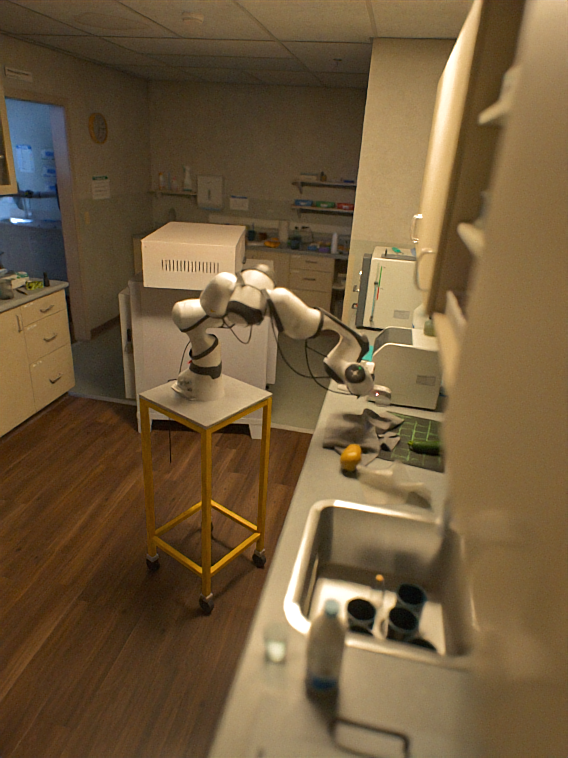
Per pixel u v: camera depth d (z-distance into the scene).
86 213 4.684
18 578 2.285
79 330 4.956
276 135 5.374
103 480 2.979
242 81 5.112
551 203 0.360
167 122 5.558
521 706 0.284
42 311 3.356
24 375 3.270
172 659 1.969
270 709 0.875
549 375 0.315
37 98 3.854
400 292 2.811
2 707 1.767
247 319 1.583
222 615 2.168
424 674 0.994
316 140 5.310
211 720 1.768
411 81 2.921
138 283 3.067
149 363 3.282
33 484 2.907
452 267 1.207
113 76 4.811
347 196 5.455
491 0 1.001
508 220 0.488
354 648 1.038
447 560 1.409
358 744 0.831
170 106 5.488
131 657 1.967
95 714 1.764
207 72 4.648
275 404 4.001
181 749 1.678
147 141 5.617
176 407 1.924
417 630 1.199
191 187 5.669
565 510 0.263
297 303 1.595
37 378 3.401
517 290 0.419
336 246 5.235
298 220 5.660
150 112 5.556
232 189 5.684
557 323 0.314
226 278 1.640
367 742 0.835
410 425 1.916
